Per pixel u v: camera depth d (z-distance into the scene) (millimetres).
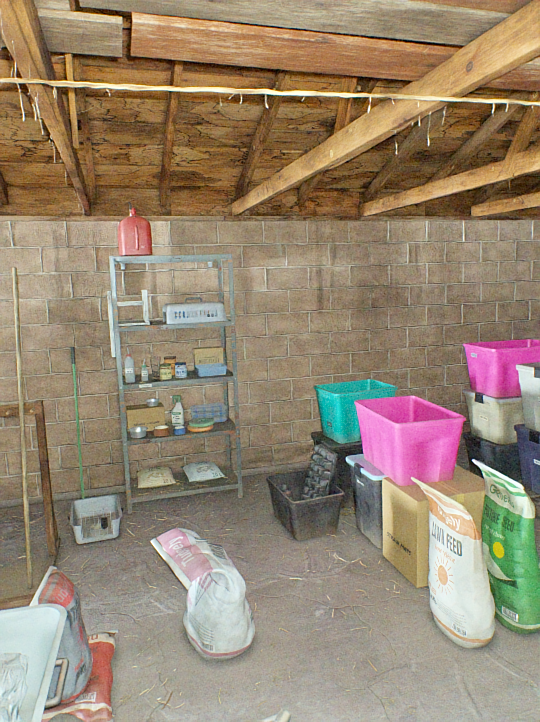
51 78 1529
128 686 2373
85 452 4518
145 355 4556
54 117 1752
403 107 1887
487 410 4403
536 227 5478
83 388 4451
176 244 4515
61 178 4195
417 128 4085
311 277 4880
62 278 4301
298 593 3038
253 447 4920
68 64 2086
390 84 3621
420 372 5311
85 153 3728
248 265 4706
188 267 4565
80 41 1449
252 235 4683
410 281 5159
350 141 2323
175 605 2963
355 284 5006
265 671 2436
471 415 4614
